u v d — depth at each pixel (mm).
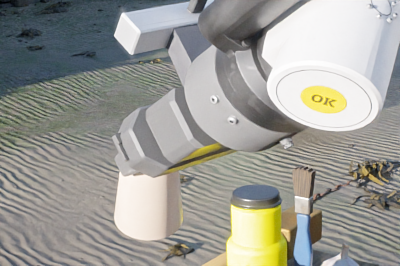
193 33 595
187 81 554
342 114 453
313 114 461
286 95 454
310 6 459
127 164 653
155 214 696
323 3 454
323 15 446
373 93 429
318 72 428
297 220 1173
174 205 703
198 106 542
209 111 535
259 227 961
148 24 577
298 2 479
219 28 493
